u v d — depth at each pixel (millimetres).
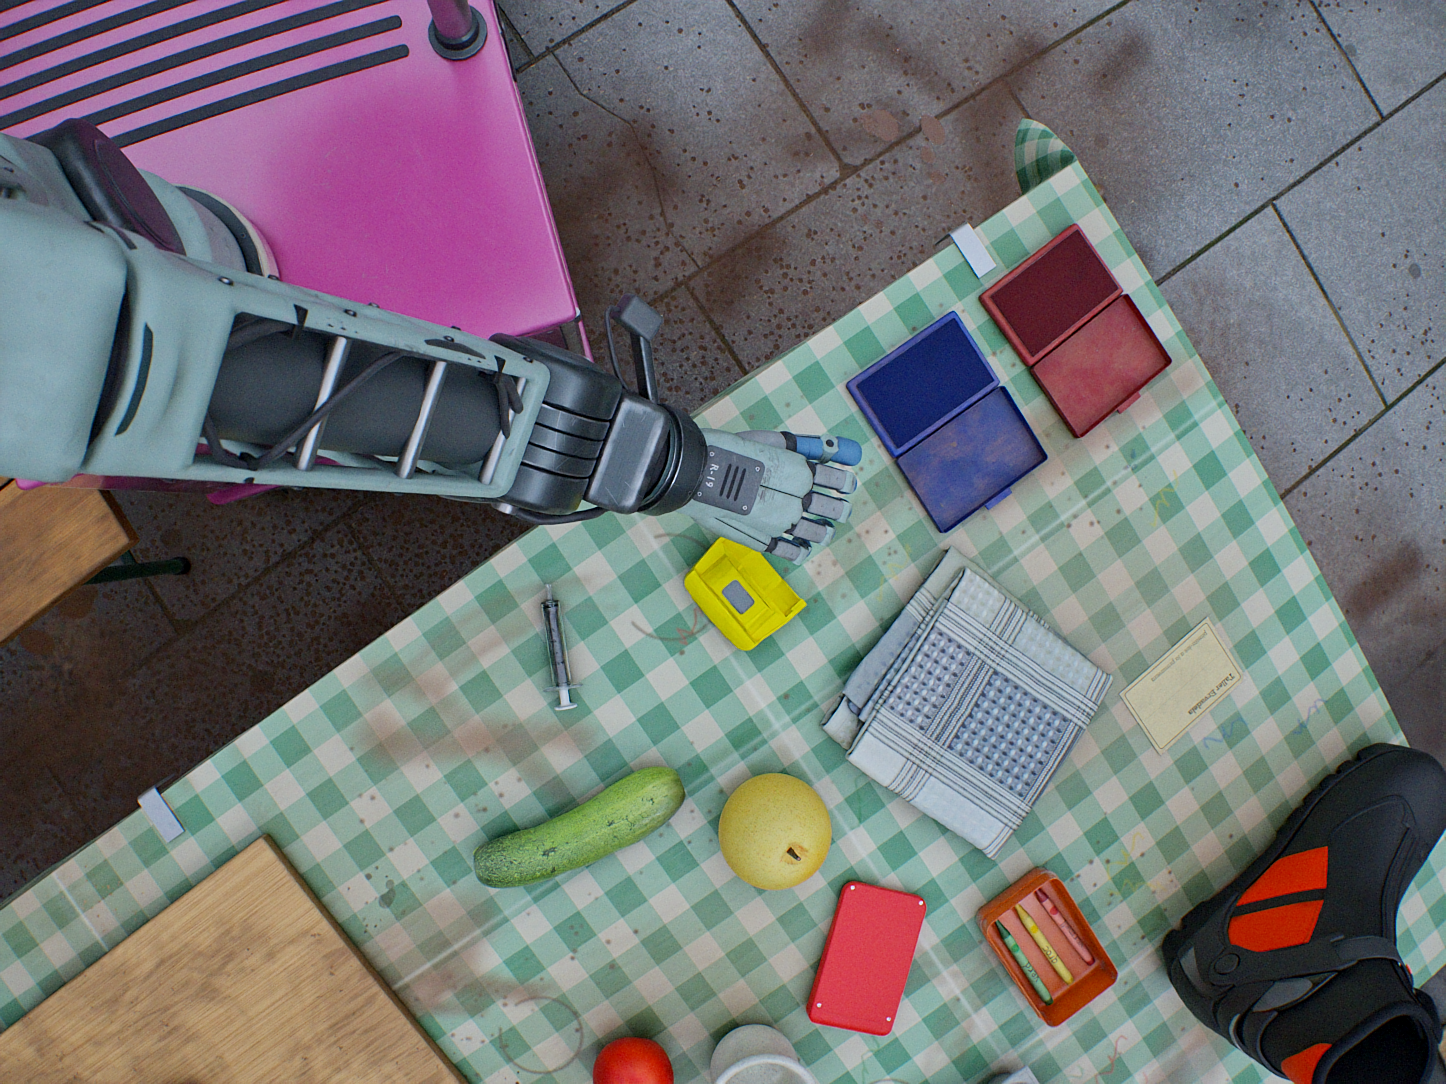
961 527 796
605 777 777
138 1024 735
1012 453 797
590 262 1480
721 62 1491
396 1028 752
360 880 764
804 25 1500
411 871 767
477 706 769
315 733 759
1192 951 762
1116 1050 817
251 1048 743
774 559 785
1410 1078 598
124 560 1281
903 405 777
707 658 782
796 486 638
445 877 769
